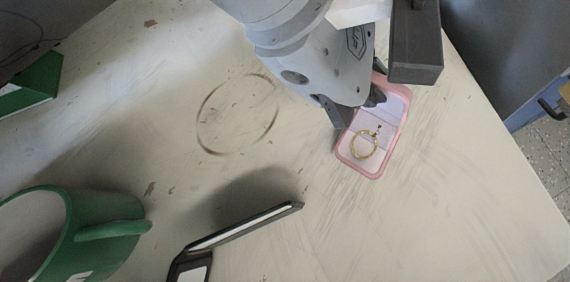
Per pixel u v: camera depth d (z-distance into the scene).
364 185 0.318
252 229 0.278
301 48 0.179
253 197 0.310
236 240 0.287
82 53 0.416
